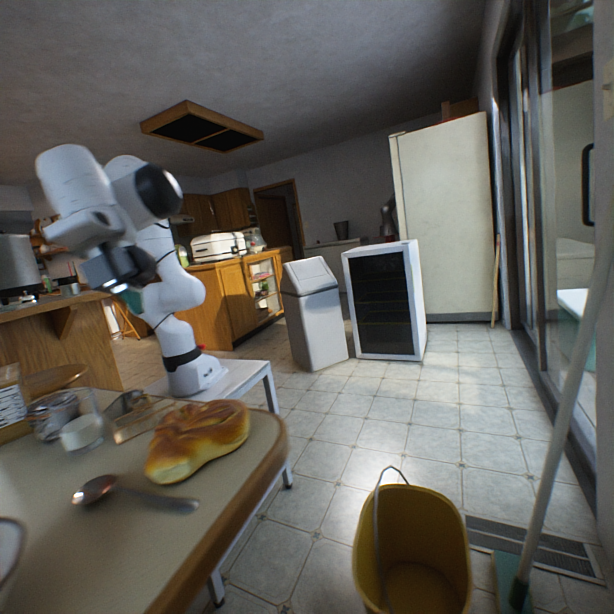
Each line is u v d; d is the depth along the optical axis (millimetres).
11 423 561
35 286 1806
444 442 1391
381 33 2327
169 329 1003
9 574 238
